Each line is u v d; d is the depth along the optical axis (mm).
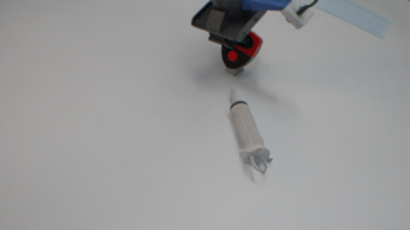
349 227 523
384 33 737
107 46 692
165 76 652
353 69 676
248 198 542
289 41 706
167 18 734
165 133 593
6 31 728
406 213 535
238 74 657
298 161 573
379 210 536
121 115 610
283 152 580
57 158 571
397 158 581
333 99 636
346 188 553
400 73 680
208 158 572
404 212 535
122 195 542
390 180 561
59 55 682
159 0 767
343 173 565
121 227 520
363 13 767
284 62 676
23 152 576
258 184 553
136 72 657
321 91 644
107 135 591
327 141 592
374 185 556
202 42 697
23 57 683
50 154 574
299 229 521
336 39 718
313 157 577
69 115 610
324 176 562
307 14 475
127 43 695
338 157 578
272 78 654
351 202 542
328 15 758
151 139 588
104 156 572
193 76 652
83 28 721
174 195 543
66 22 733
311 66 674
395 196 548
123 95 630
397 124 615
